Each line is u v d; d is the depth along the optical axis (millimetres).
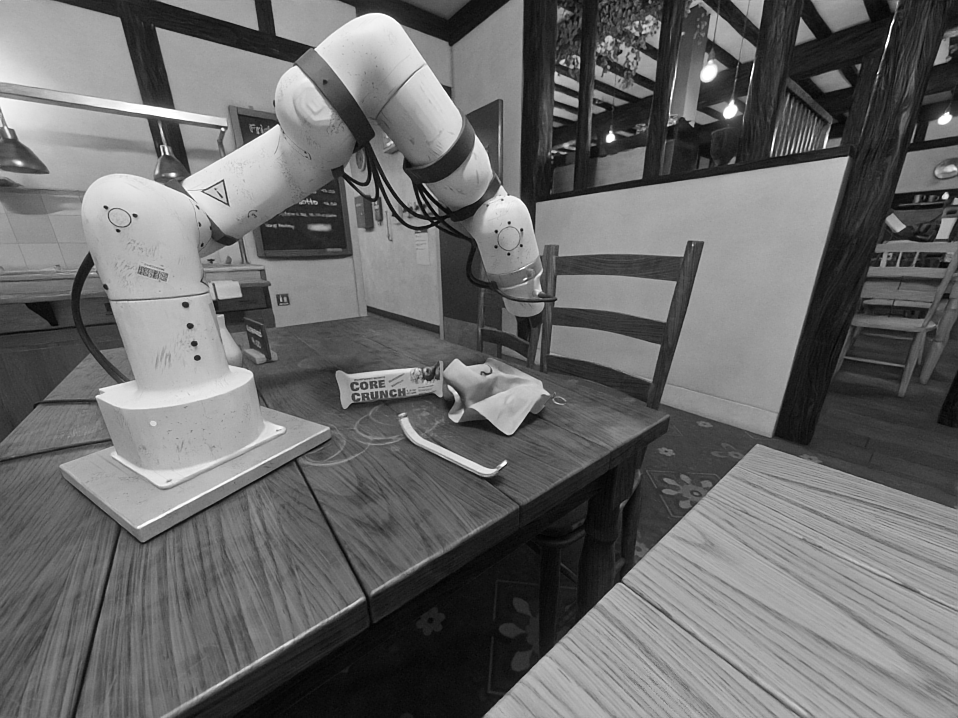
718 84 4433
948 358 3013
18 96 1588
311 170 434
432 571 282
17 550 295
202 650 217
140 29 2026
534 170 2690
